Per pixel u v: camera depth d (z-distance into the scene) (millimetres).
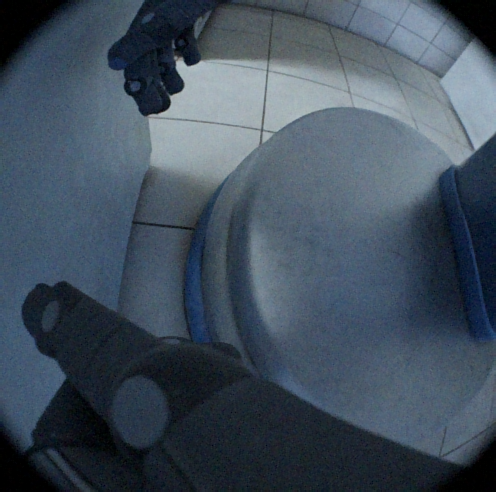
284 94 770
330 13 1022
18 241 146
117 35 211
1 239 124
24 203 148
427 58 1128
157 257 539
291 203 303
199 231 435
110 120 283
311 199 310
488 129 832
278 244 284
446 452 485
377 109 854
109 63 140
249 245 280
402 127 406
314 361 252
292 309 265
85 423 50
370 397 247
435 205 357
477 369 282
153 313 502
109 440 52
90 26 150
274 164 317
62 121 175
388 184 346
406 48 1116
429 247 327
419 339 280
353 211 317
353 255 297
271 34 919
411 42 1061
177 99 687
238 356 126
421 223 337
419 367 268
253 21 948
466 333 297
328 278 283
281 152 325
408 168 369
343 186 327
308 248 289
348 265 292
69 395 60
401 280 300
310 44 944
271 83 780
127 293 504
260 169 314
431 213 349
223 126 679
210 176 621
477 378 278
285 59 853
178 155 625
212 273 334
